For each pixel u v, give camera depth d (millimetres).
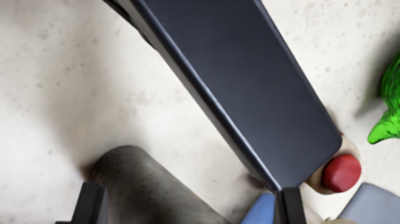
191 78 376
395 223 858
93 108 612
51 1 556
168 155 668
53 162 617
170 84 636
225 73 382
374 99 757
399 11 721
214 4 361
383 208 836
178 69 381
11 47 557
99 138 627
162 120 649
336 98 733
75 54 583
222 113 393
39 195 624
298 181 441
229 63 381
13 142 592
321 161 442
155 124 647
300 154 432
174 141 664
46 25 562
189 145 674
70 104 601
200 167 691
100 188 222
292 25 669
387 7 712
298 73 405
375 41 723
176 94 644
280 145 422
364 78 738
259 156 418
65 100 597
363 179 803
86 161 631
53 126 602
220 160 699
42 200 628
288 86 405
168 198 551
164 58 399
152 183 574
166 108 645
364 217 829
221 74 381
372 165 800
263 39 384
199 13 360
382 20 716
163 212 536
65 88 592
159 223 528
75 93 598
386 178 819
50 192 628
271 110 407
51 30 566
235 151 445
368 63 732
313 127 427
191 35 363
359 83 738
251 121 404
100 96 610
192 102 655
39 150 606
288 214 208
